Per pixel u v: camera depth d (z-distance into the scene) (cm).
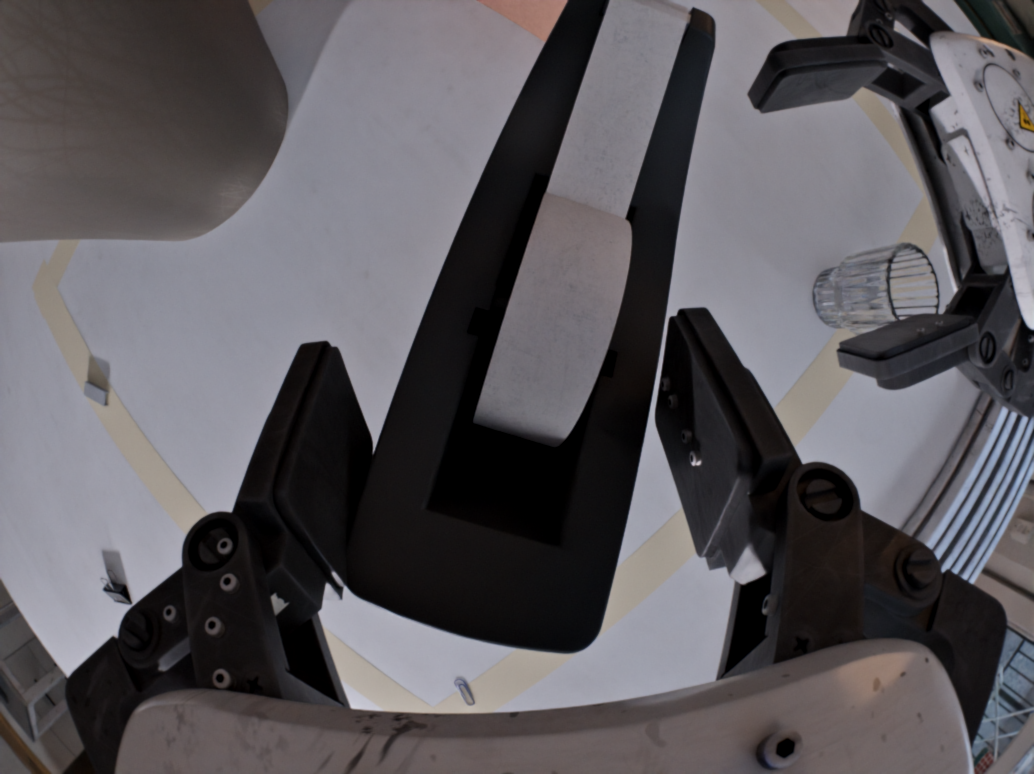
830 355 31.3
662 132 11.1
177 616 5.1
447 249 30.4
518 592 8.4
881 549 5.2
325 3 28.5
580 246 8.7
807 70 8.7
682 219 30.4
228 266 30.2
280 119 27.8
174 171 20.2
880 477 32.2
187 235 28.2
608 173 10.2
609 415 10.0
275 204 29.9
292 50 28.8
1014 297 8.0
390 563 8.2
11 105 6.7
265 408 31.0
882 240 30.7
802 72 8.8
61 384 30.5
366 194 30.0
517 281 8.4
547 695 33.1
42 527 31.6
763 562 6.2
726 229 30.5
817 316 31.1
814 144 30.0
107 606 32.3
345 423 9.1
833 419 31.7
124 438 31.0
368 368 30.9
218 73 18.1
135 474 31.3
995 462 28.4
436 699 33.0
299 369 8.1
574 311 8.4
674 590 32.5
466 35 29.1
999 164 7.0
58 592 32.3
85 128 11.9
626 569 32.3
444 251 30.4
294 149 29.6
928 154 10.8
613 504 9.4
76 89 9.7
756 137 30.0
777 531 5.7
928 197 11.3
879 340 10.5
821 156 30.1
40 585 32.3
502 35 29.2
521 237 13.4
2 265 29.2
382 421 31.2
